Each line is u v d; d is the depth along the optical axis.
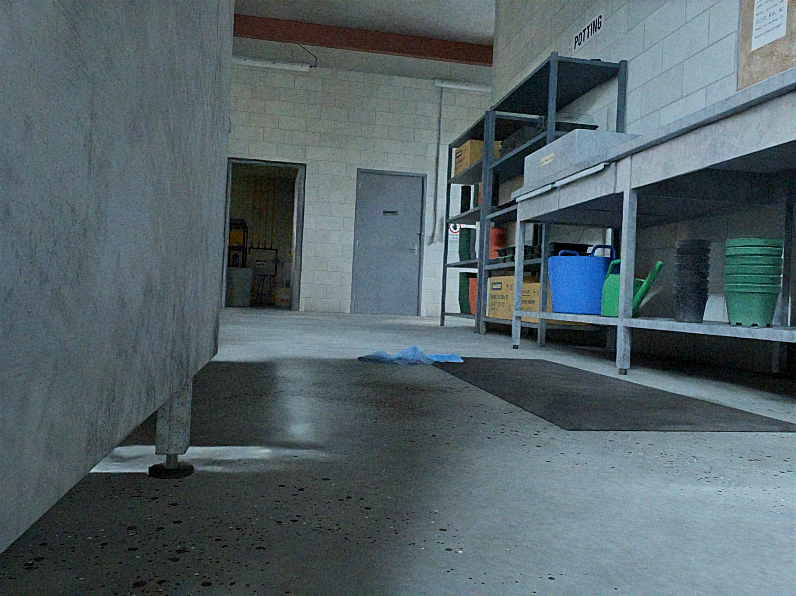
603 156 2.598
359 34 7.899
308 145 9.272
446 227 6.321
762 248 1.937
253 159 9.153
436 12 7.343
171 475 0.847
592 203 2.918
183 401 0.858
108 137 0.317
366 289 9.446
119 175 0.341
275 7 7.410
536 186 3.282
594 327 3.996
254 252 14.936
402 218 9.544
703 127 2.040
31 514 0.240
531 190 3.349
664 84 3.613
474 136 5.855
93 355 0.310
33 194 0.227
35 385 0.237
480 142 5.866
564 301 3.227
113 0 0.314
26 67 0.216
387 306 9.505
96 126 0.297
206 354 0.788
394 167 9.507
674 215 3.165
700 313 2.179
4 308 0.208
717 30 3.182
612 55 4.219
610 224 3.618
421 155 9.583
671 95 3.541
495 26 6.716
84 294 0.291
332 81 9.333
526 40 5.798
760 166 2.560
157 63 0.423
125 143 0.351
